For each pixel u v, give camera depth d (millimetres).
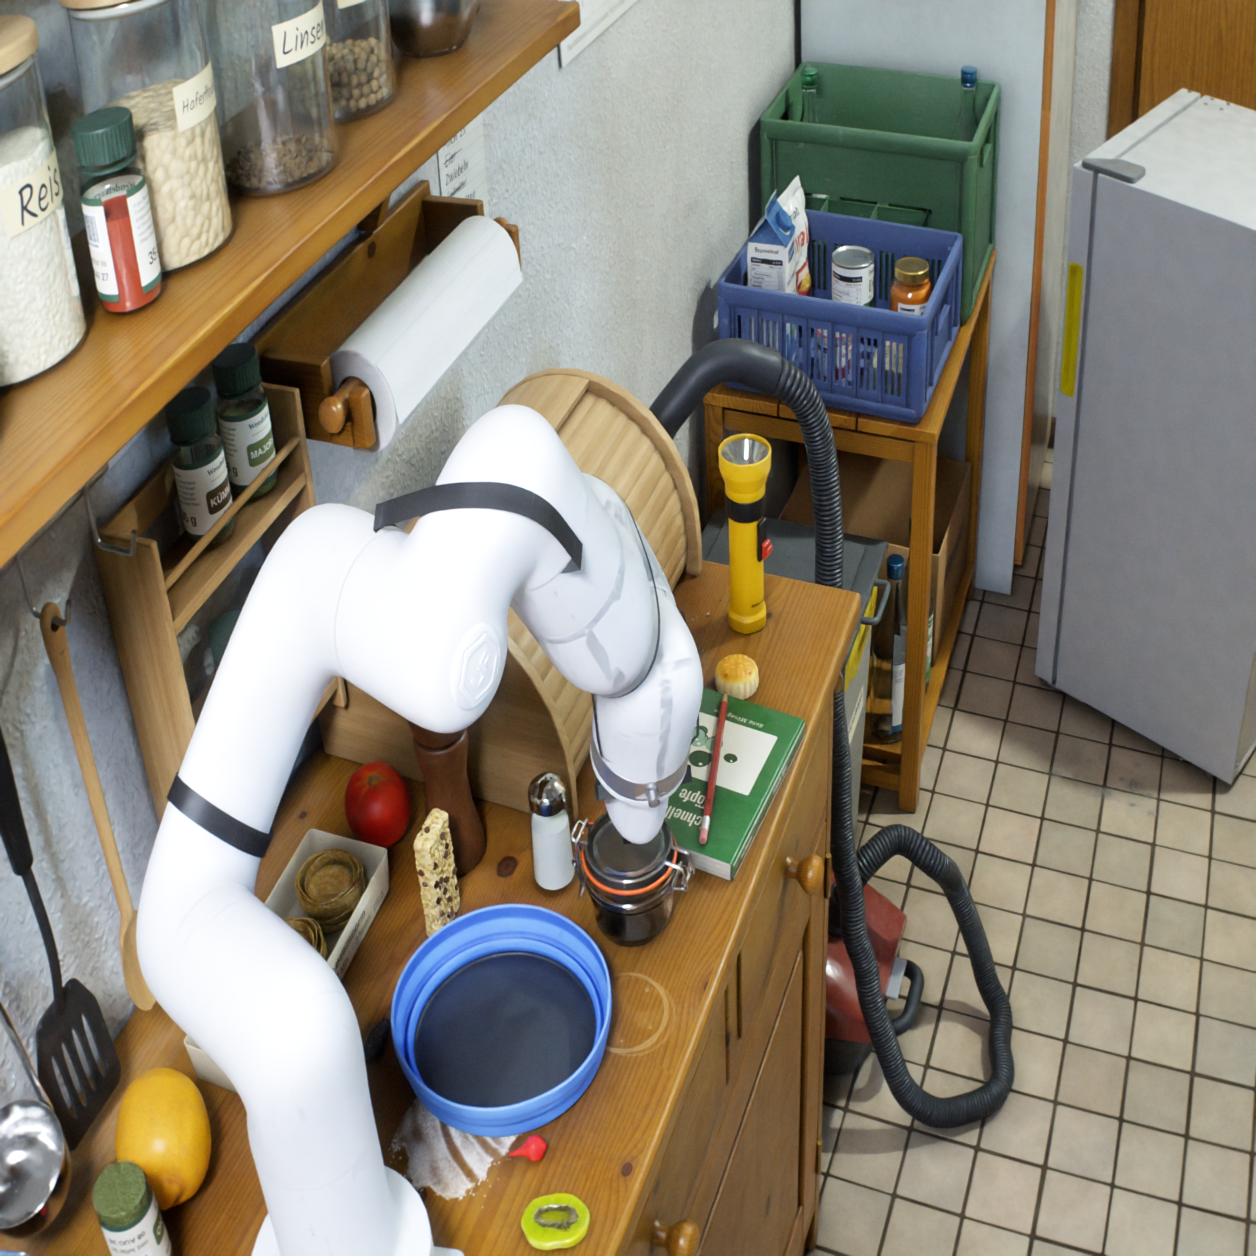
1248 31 2856
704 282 2397
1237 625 2443
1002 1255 1955
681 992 1166
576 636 920
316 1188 833
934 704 2702
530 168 1724
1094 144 3132
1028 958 2345
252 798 885
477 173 1596
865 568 2321
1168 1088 2127
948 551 2762
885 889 2485
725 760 1338
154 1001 1113
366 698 1352
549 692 1289
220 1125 1094
